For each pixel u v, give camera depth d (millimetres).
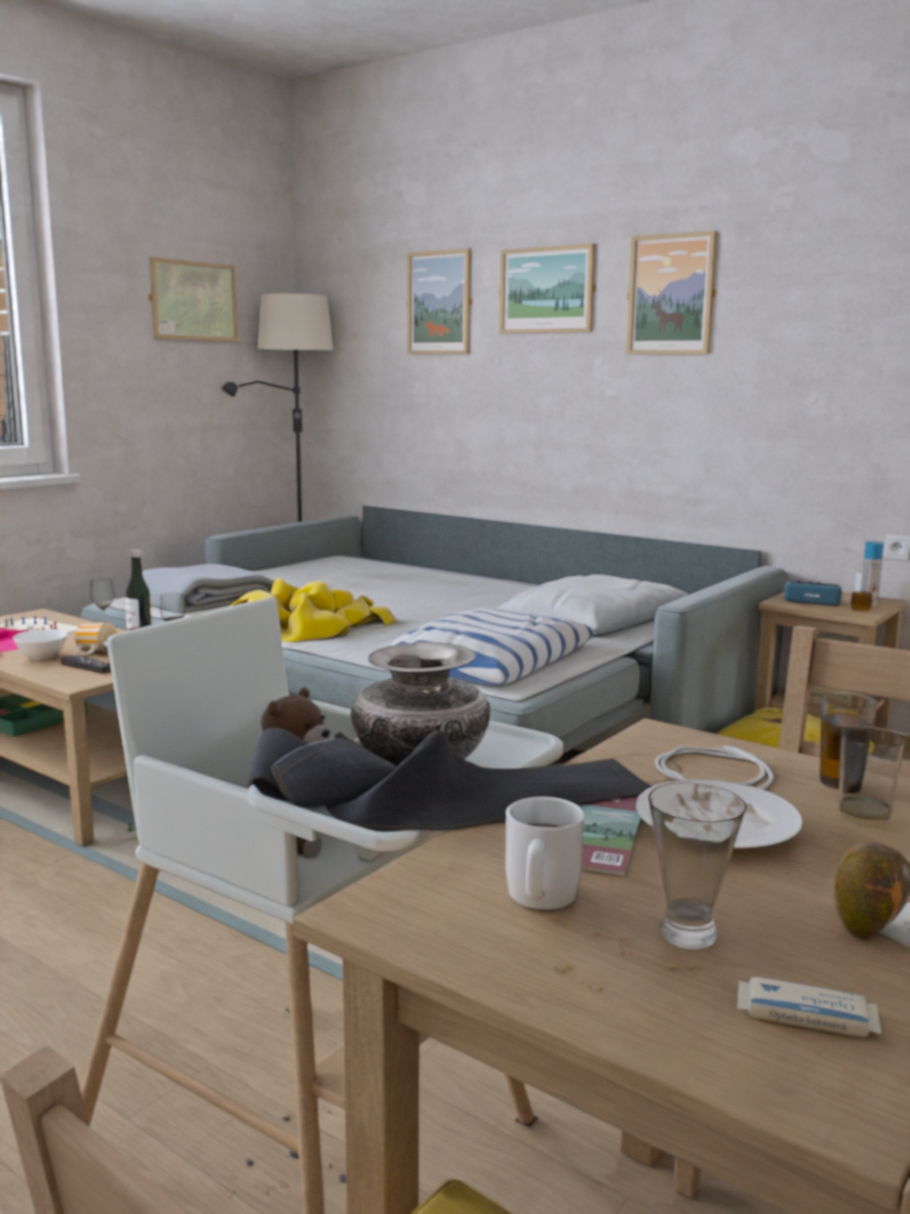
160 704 1620
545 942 1028
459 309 4458
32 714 3372
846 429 3593
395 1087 1090
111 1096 1895
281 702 1601
